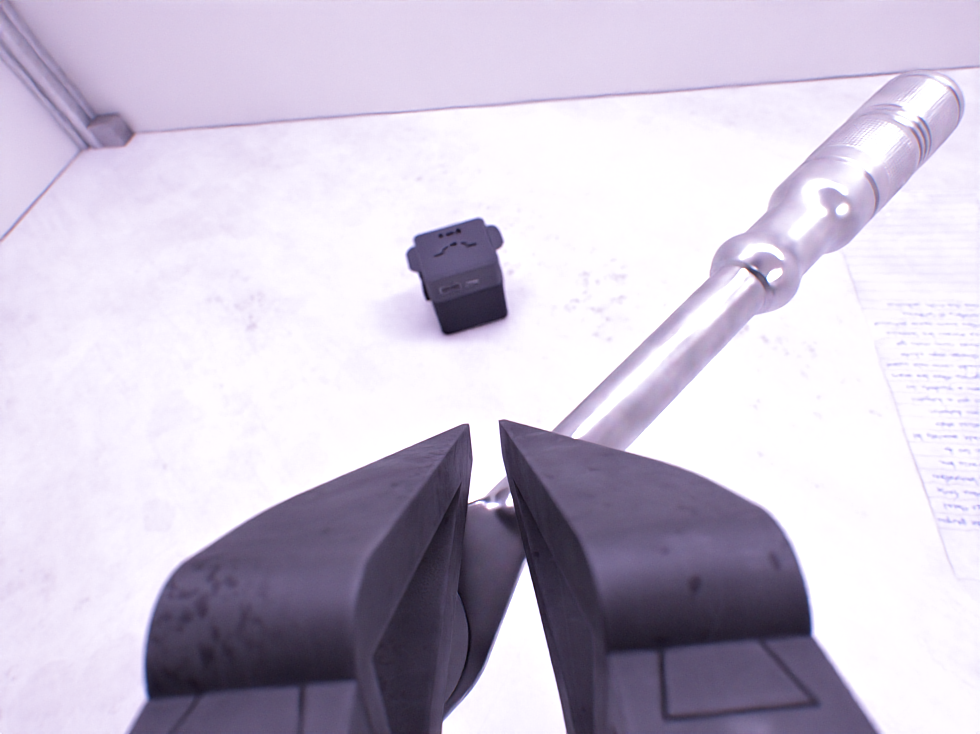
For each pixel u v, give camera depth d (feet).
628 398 0.415
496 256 1.126
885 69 1.645
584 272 1.338
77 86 1.926
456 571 0.322
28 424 1.288
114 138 1.990
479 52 1.706
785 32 1.583
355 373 1.248
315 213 1.624
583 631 0.265
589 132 1.681
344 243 1.524
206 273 1.527
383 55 1.740
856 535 0.906
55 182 1.933
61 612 1.009
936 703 0.764
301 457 1.136
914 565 0.869
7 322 1.517
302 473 1.113
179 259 1.581
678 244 1.352
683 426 1.063
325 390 1.230
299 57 1.769
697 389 1.106
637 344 1.191
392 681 0.252
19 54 1.742
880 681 0.787
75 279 1.590
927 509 0.915
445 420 1.142
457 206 1.554
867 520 0.917
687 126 1.633
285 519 0.207
